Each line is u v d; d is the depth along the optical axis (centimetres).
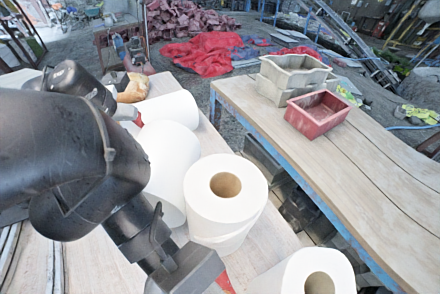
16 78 95.7
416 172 46.2
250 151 89.1
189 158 45.7
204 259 18.4
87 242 42.1
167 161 40.7
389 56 501.1
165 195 36.4
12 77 96.6
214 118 80.3
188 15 409.2
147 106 56.5
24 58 328.6
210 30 421.7
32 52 336.0
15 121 7.1
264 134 54.7
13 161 6.6
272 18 674.6
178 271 17.9
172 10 381.1
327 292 20.2
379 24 756.8
